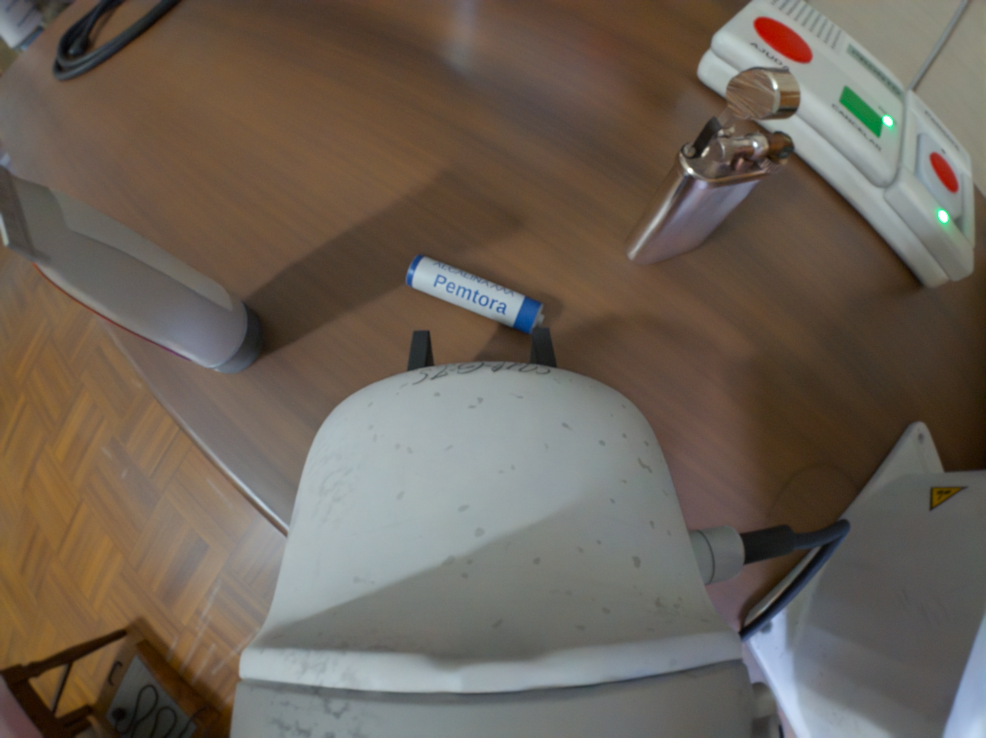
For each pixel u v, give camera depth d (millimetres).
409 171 147
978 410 145
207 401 125
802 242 153
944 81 161
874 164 132
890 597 84
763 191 157
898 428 138
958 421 142
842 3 177
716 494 129
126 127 149
